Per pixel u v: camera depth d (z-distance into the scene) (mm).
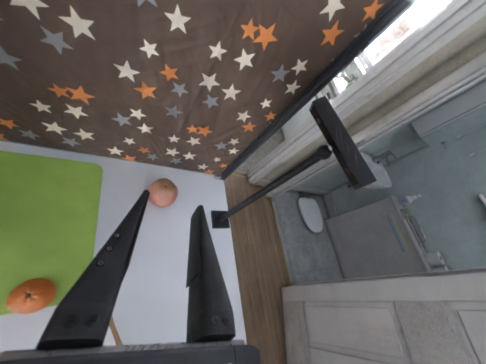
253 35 322
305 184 2344
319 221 2392
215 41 321
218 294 117
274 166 1784
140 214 134
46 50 295
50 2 250
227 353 91
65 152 491
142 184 566
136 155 554
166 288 492
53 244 408
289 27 320
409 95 1170
